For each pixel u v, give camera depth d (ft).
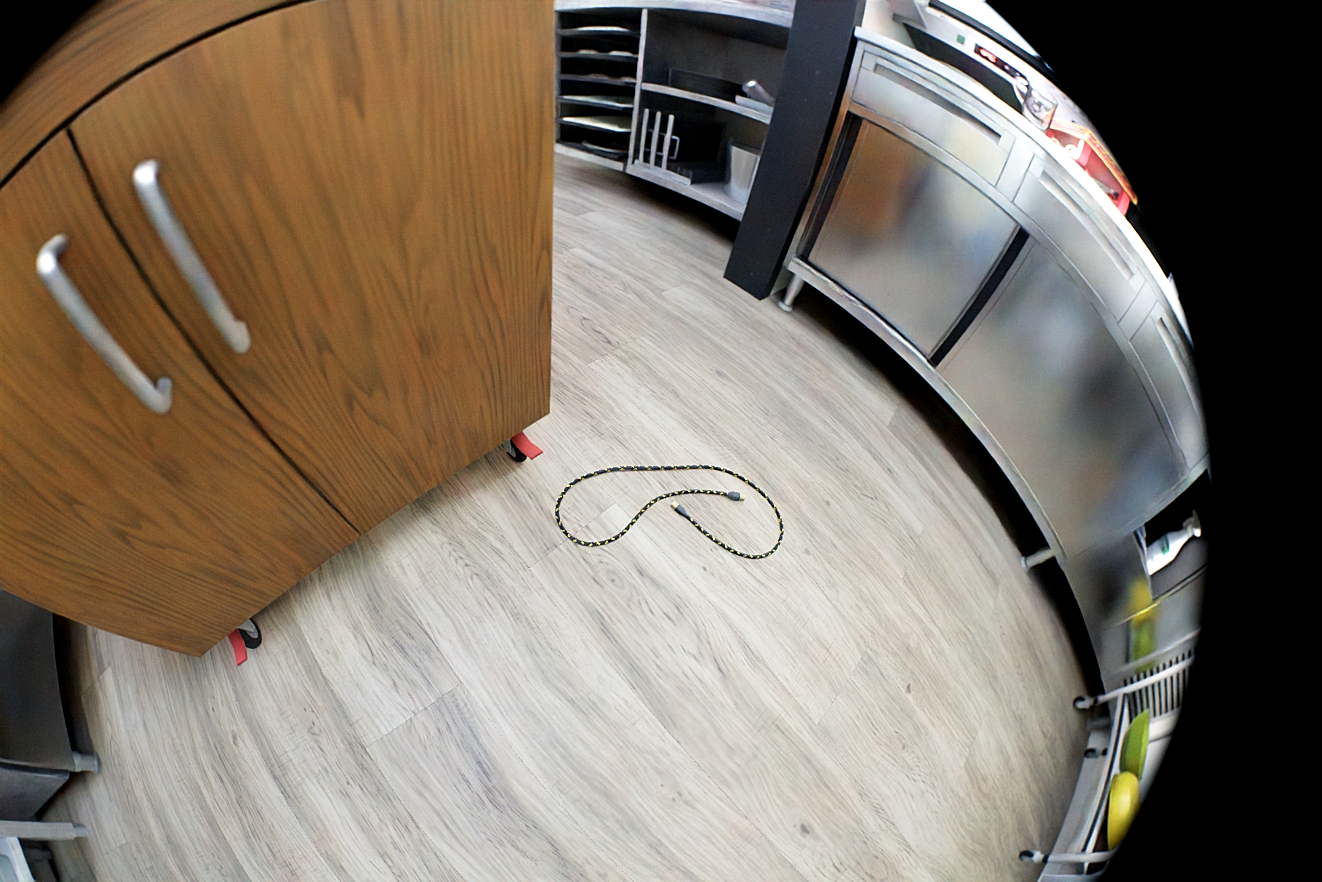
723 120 3.486
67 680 1.496
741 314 3.092
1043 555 1.579
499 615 1.931
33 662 0.980
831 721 1.583
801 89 1.389
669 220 4.066
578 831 1.436
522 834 1.433
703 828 1.401
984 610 1.735
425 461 1.609
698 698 1.713
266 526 1.224
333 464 1.264
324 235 0.691
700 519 2.157
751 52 2.277
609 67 3.359
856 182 1.756
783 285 3.342
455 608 1.948
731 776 1.515
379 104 0.505
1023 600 1.700
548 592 1.984
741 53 2.382
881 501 2.194
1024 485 1.613
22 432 0.356
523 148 0.792
